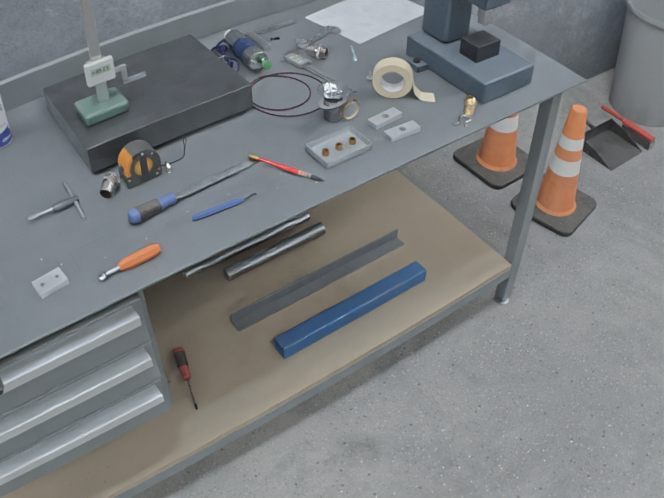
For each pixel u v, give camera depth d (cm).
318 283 223.4
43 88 173.9
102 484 173.6
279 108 171.1
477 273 228.0
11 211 144.9
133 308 135.3
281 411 196.7
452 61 176.6
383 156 158.9
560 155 260.2
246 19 200.6
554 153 263.4
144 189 150.2
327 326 206.7
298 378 199.4
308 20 202.3
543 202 274.9
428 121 168.5
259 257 226.3
